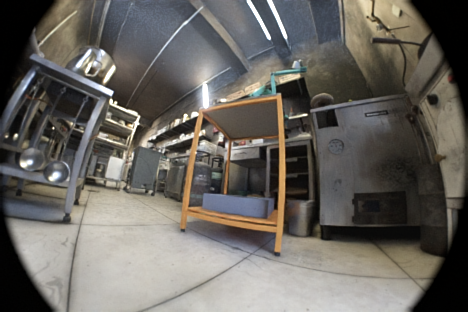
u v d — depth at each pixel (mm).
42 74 277
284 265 404
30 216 248
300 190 1122
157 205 1400
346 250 461
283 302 220
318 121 977
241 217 637
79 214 495
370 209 517
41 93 440
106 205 846
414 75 259
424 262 187
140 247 409
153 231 609
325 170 745
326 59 1721
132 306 155
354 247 475
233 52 2333
